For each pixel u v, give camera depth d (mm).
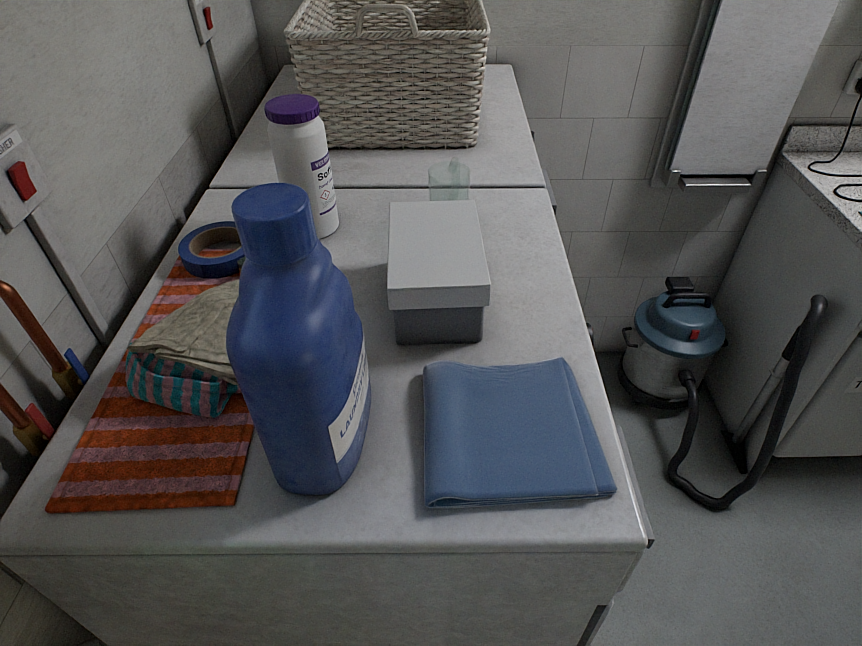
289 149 759
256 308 415
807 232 1555
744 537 1699
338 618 630
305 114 738
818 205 1503
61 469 562
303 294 420
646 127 1629
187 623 638
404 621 638
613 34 1455
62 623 698
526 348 691
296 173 784
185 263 783
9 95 615
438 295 634
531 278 795
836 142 1646
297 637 673
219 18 1201
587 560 529
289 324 412
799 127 1614
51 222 681
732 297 1957
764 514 1755
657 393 1958
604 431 598
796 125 1620
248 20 1382
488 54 1487
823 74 1529
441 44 963
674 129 1615
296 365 412
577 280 2026
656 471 1869
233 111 1280
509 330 715
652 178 1731
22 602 631
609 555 523
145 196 897
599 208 1817
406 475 557
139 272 879
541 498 532
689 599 1564
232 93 1274
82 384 661
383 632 663
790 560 1646
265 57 1488
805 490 1817
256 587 568
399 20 1376
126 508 527
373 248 850
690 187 1655
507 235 876
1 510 602
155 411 612
